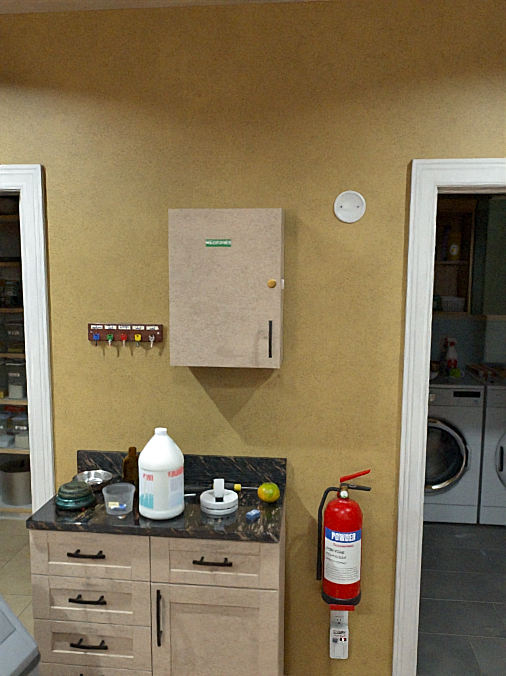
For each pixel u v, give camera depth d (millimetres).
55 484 2406
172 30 2135
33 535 1967
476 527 3976
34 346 2328
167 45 2144
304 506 2304
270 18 2094
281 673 2192
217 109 2153
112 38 2162
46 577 1981
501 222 4156
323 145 2128
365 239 2154
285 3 2083
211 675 1970
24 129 2238
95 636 1998
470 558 3551
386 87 2081
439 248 4520
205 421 2304
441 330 4607
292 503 2308
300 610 2359
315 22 2080
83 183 2240
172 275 2064
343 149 2123
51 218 2270
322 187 2147
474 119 2063
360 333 2198
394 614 2305
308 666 2385
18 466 4108
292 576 2345
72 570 1968
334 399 2239
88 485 2066
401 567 2275
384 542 2287
